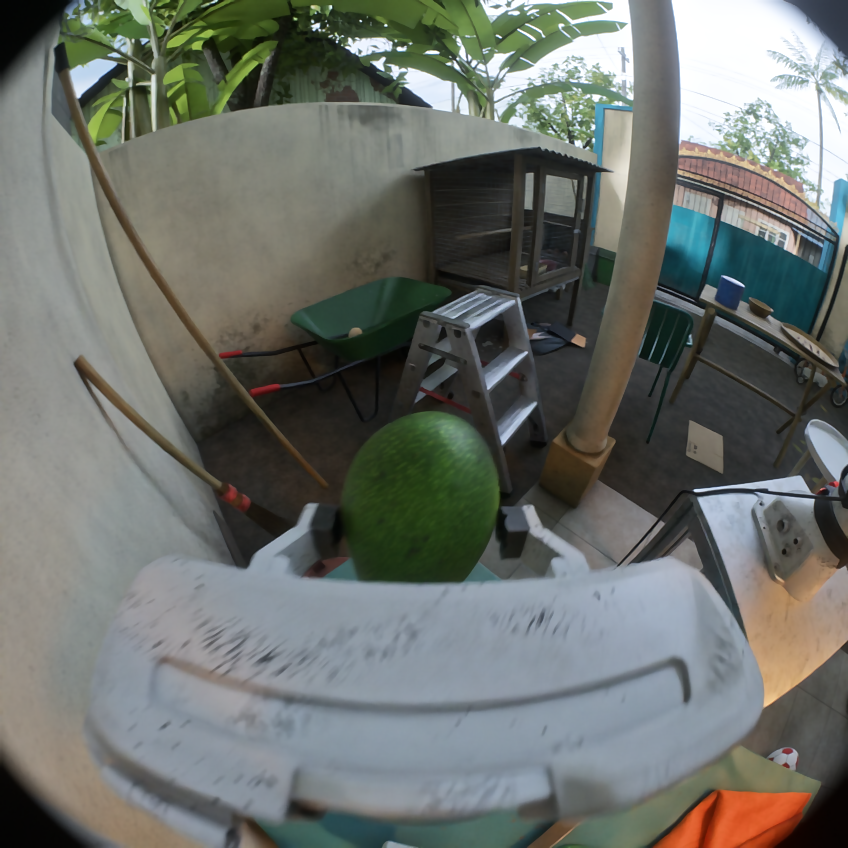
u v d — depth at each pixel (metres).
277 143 1.235
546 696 0.058
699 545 0.404
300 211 1.560
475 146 2.063
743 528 0.367
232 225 1.342
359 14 2.062
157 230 1.070
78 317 0.479
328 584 0.087
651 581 0.084
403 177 1.861
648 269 0.747
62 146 0.292
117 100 1.057
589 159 3.150
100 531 0.309
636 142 0.557
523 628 0.075
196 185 1.088
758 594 0.279
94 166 0.344
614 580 0.086
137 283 1.123
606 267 3.681
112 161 0.696
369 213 1.861
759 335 2.721
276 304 1.767
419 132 1.718
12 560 0.106
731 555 0.339
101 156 0.634
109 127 1.419
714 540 0.367
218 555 0.903
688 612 0.070
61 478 0.258
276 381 2.019
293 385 1.376
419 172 1.913
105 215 0.823
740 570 0.317
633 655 0.062
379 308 2.120
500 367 1.312
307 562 0.120
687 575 0.082
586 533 1.281
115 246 0.943
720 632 0.057
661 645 0.063
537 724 0.052
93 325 0.585
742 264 2.523
